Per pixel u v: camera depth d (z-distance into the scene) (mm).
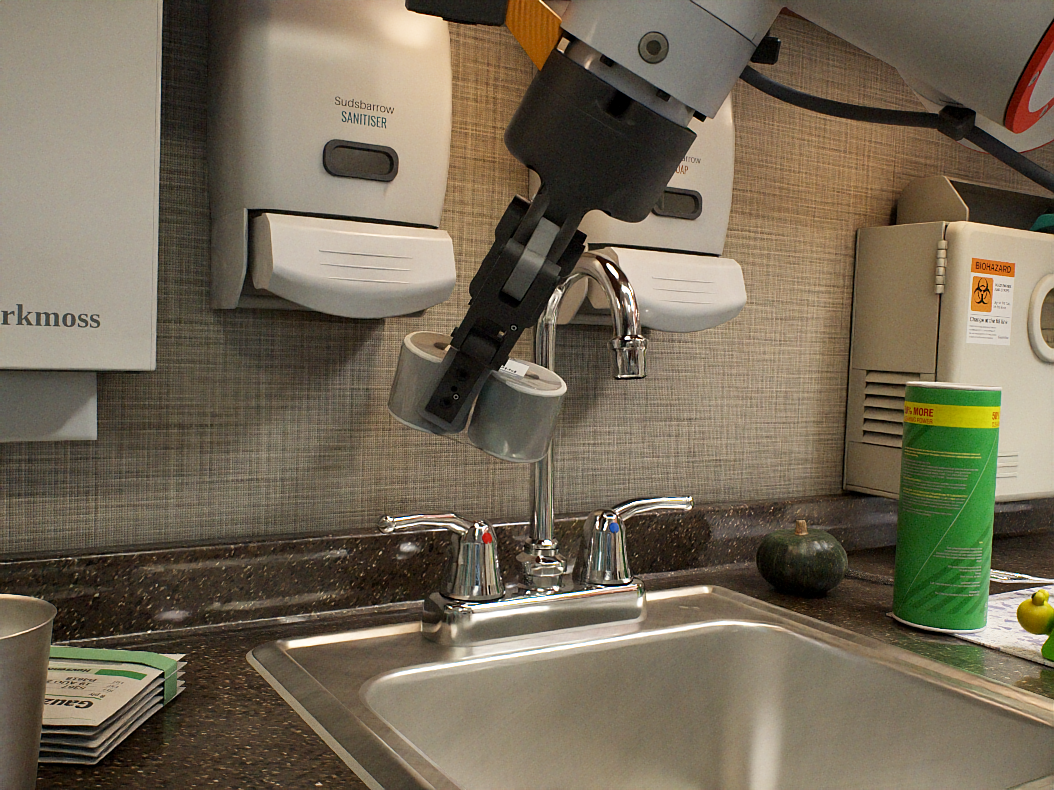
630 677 685
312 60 597
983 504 719
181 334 666
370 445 742
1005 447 951
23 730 377
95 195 528
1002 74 338
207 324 674
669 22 392
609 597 704
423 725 603
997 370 936
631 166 418
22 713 375
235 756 475
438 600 657
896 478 955
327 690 558
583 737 663
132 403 653
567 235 423
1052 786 460
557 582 693
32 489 625
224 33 624
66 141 519
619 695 680
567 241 425
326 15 603
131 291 541
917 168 1043
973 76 347
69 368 527
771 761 718
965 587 719
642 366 609
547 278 402
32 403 574
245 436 693
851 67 982
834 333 994
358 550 721
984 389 712
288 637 637
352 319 728
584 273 648
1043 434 982
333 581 712
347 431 732
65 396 584
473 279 446
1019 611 681
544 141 419
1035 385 970
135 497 657
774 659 723
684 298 736
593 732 667
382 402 745
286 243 581
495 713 629
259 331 693
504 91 781
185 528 675
